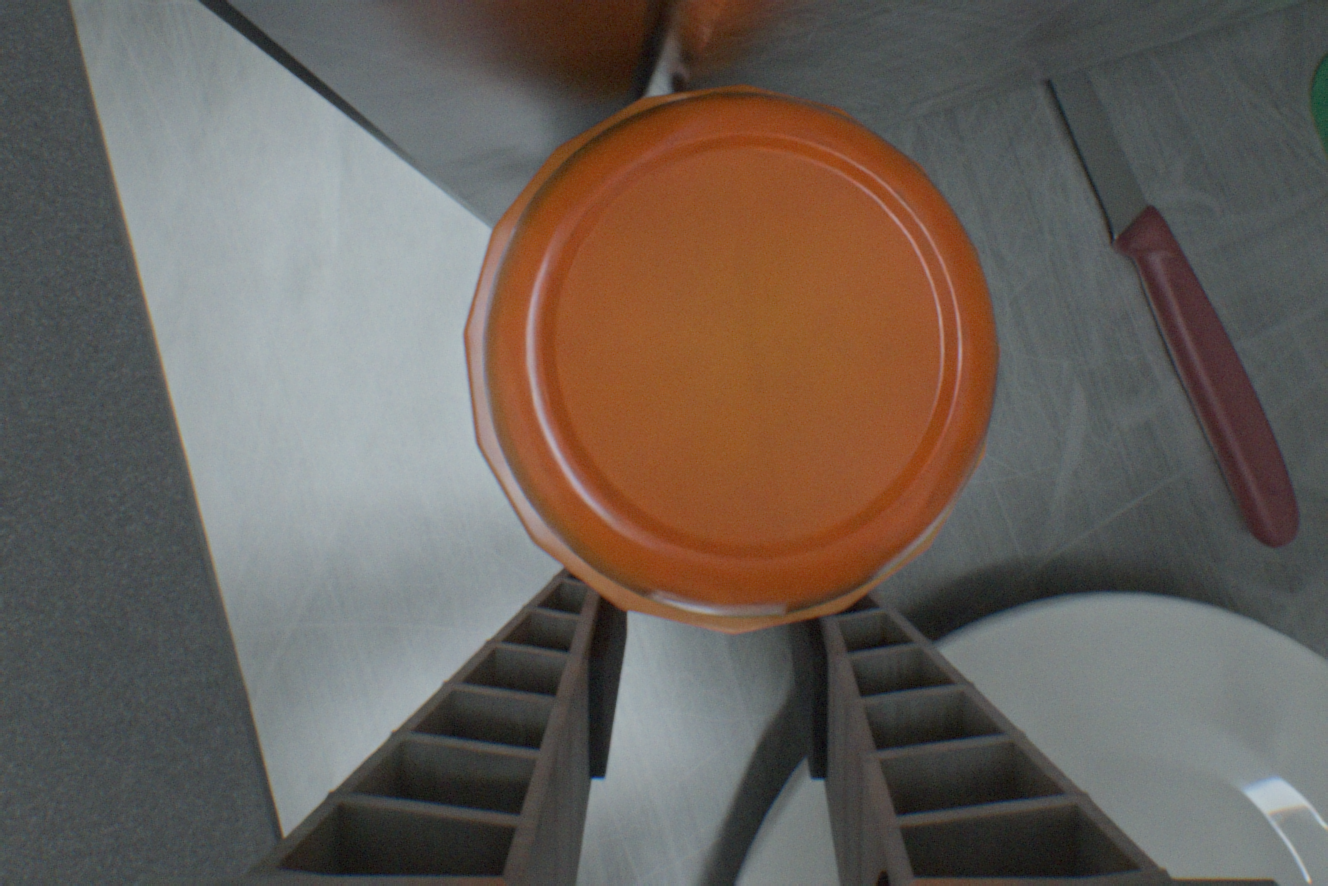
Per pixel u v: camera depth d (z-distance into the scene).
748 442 0.108
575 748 0.105
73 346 1.114
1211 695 0.291
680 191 0.112
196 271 0.289
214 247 0.291
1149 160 0.329
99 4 0.296
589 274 0.109
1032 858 0.084
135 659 1.080
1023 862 0.084
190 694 1.082
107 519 1.095
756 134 0.113
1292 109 0.337
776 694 0.293
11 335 1.107
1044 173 0.324
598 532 0.103
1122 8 0.189
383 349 0.292
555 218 0.109
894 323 0.112
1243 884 0.069
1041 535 0.308
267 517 0.283
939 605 0.302
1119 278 0.322
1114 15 0.197
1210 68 0.336
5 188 1.127
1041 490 0.310
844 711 0.102
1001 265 0.318
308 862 0.081
